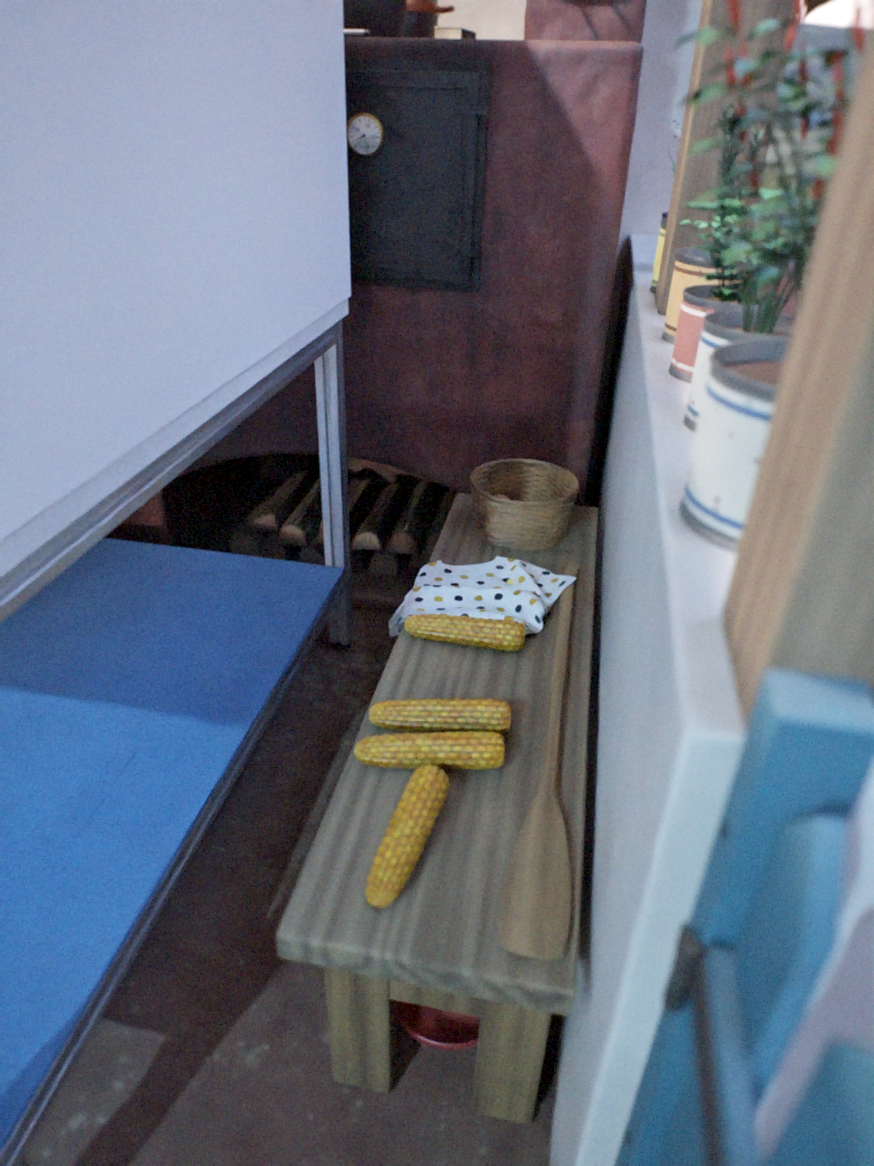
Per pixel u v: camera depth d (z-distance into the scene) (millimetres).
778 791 390
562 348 1621
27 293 658
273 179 1111
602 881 765
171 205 859
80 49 684
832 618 381
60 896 1037
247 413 1162
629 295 1700
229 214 995
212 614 1610
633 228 2133
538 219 1511
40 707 1354
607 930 674
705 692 460
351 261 1594
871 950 489
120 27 734
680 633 513
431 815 851
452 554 1410
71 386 730
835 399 339
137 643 1519
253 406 1180
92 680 1420
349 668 1850
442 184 1491
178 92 845
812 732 368
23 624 1563
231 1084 1063
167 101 826
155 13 786
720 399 582
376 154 1486
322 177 1300
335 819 885
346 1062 1037
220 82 930
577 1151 693
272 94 1074
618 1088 620
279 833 1430
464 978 736
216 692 1400
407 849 805
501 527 1411
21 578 733
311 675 1824
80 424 750
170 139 841
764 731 385
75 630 1550
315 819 1460
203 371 979
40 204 660
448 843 860
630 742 676
